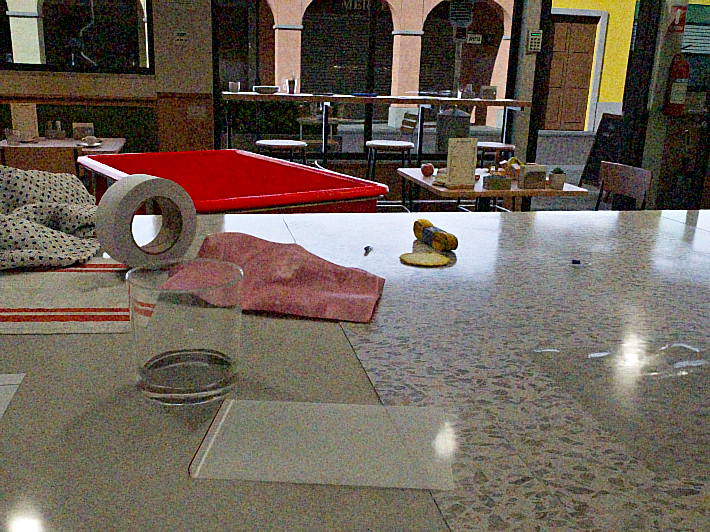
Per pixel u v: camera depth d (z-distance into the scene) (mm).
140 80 4887
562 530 368
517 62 5520
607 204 7035
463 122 7638
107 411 480
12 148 3430
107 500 383
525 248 966
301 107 7870
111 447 435
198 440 447
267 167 2687
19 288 724
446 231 1052
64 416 471
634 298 762
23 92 4752
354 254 903
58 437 445
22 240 824
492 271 847
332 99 4849
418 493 399
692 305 745
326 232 1019
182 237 817
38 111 4760
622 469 427
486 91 5281
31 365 547
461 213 1201
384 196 5495
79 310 668
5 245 825
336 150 8208
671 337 650
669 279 840
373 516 377
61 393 503
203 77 4970
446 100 5023
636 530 370
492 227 1091
